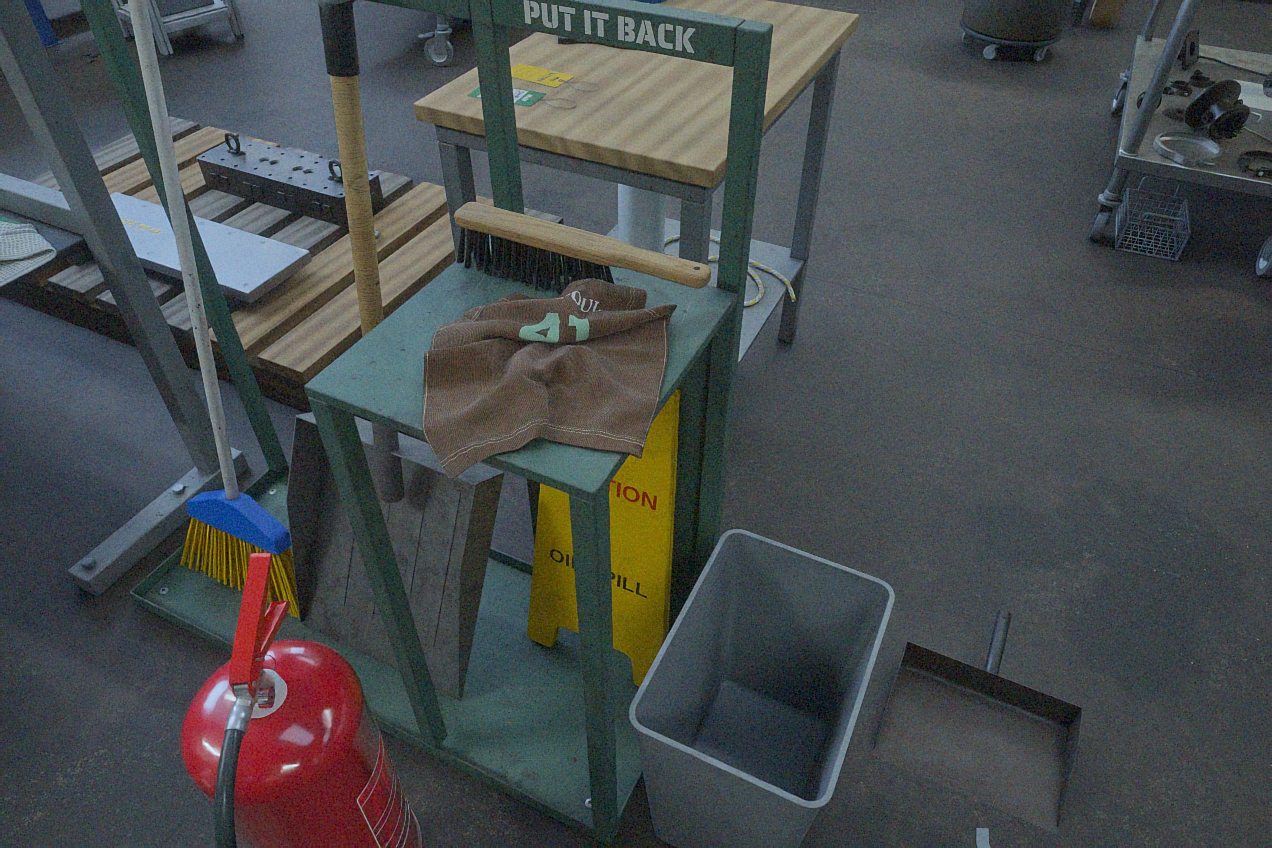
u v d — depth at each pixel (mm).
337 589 1579
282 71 3724
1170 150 2492
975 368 2245
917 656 1560
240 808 890
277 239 2422
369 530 1046
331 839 982
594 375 900
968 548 1797
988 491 1919
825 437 2044
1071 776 1436
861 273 2578
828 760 1203
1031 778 1432
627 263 971
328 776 916
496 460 833
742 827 1161
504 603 1672
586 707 1076
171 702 1518
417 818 1373
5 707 1507
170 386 1694
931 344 2320
